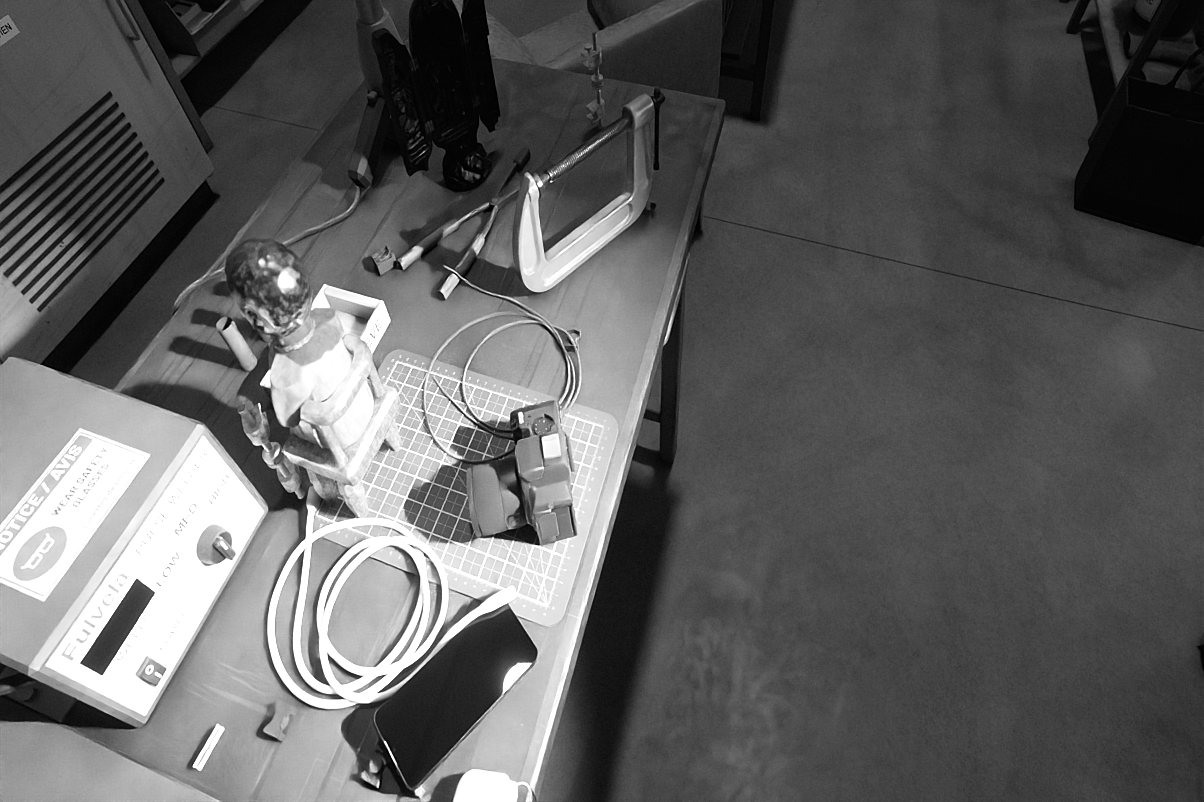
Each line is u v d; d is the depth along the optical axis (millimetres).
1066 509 1723
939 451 1830
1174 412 1867
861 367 1992
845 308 2117
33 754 628
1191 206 2145
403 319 918
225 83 2948
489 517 693
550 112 1163
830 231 2306
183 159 2319
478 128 1146
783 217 2352
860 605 1612
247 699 658
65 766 621
